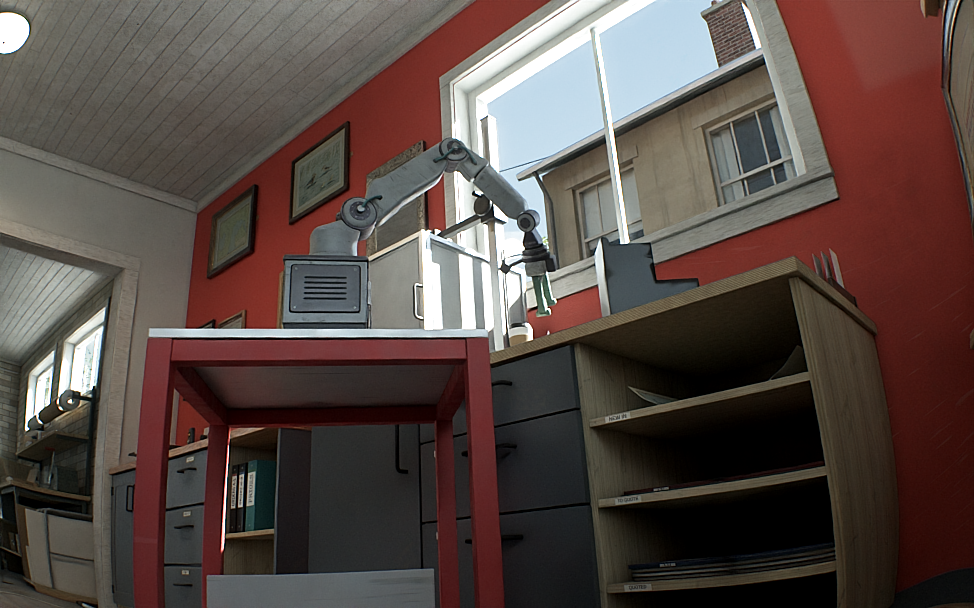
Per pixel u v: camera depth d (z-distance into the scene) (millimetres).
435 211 2917
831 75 1840
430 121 3087
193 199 4677
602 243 1618
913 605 1314
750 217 1916
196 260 4535
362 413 1593
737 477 1290
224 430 1530
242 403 1511
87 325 6021
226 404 1513
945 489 1376
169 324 4341
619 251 1610
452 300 2059
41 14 2828
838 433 1158
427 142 3067
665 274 2079
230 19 3165
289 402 1524
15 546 5391
